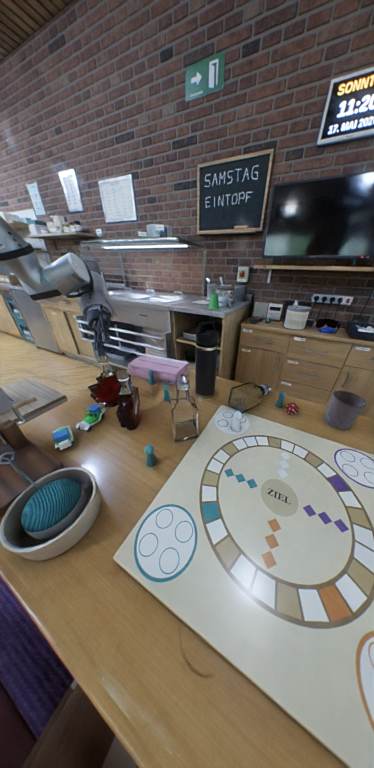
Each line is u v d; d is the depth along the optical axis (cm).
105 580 27.7
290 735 18.8
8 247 55.7
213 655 22.6
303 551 30.3
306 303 160.0
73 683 30.1
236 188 145.9
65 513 30.0
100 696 20.2
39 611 25.1
